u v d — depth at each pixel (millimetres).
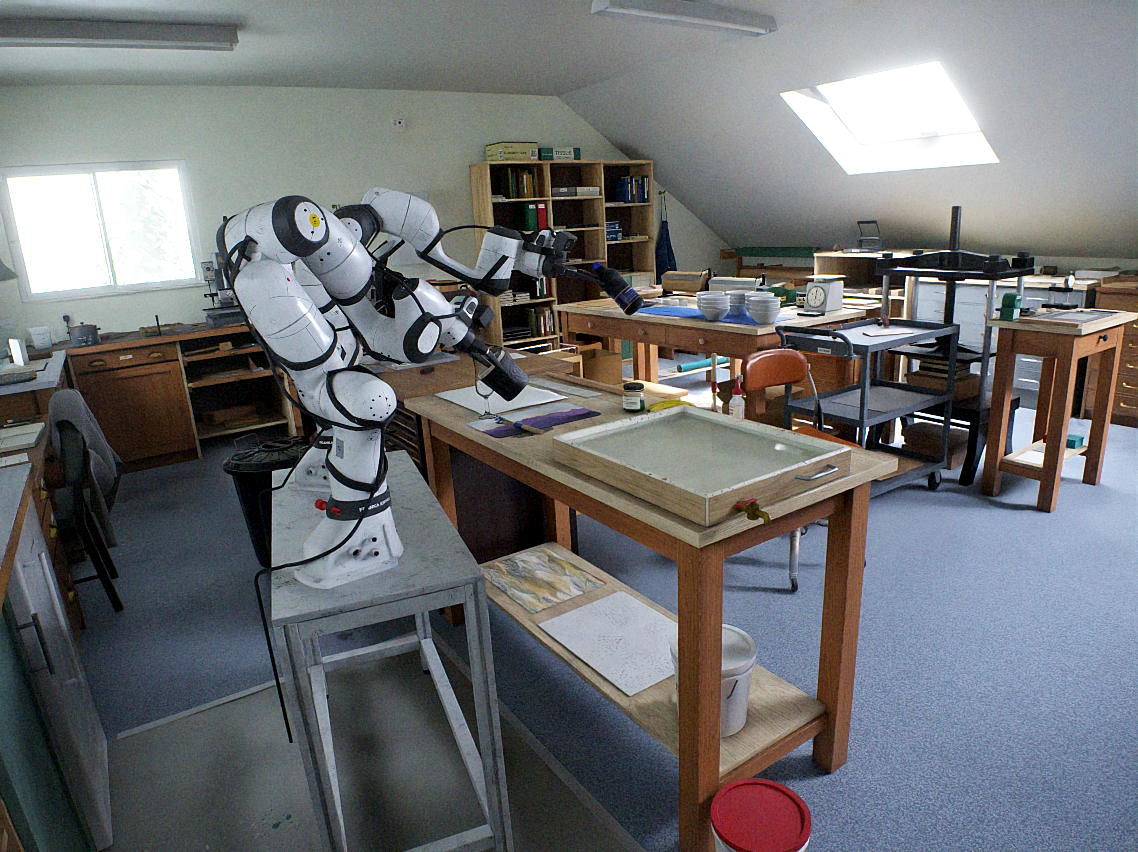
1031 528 3114
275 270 1203
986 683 2121
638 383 2118
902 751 1880
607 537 3318
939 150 5019
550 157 6208
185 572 3196
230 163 5135
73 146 4580
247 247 1217
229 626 2720
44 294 4713
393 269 5982
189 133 4945
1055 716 1952
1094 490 3467
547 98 6420
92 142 4635
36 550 1676
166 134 4868
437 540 1525
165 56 4075
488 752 1475
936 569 2825
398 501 1760
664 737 1721
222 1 3238
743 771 1632
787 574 2873
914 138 5226
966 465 3639
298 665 1276
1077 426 4468
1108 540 2946
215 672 2425
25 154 4441
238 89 5055
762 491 1366
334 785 1702
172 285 5140
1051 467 3207
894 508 3428
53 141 4511
